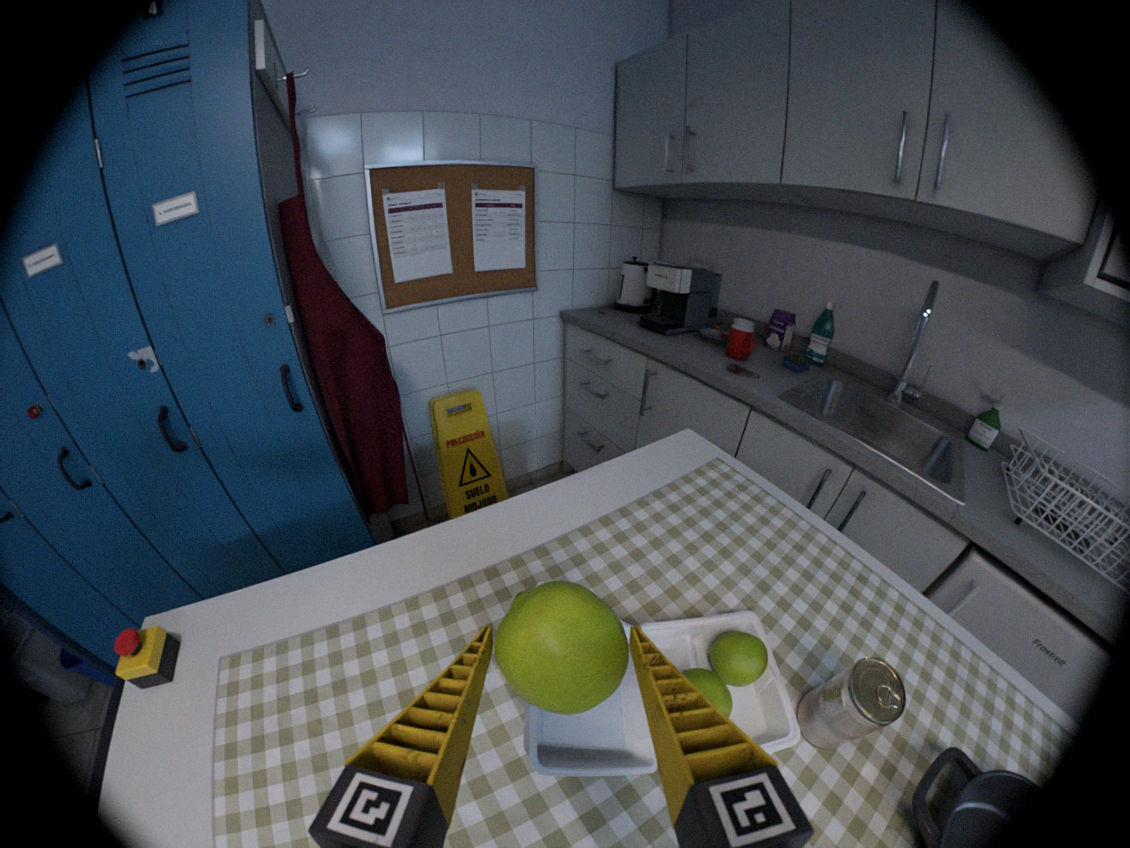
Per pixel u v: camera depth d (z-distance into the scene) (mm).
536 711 197
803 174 618
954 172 322
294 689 282
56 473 278
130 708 176
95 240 222
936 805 127
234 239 387
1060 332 320
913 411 702
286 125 509
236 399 510
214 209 341
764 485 626
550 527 546
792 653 336
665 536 526
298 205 489
